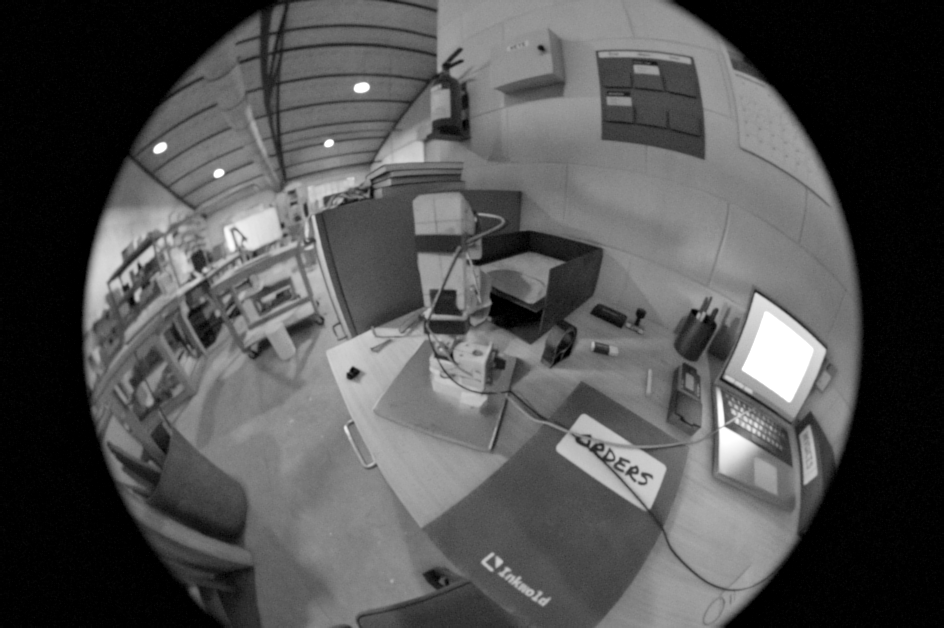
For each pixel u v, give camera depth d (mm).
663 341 409
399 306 537
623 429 239
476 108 543
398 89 3870
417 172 438
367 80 2951
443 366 286
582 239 561
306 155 5470
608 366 360
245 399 1048
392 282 494
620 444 218
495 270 531
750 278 218
